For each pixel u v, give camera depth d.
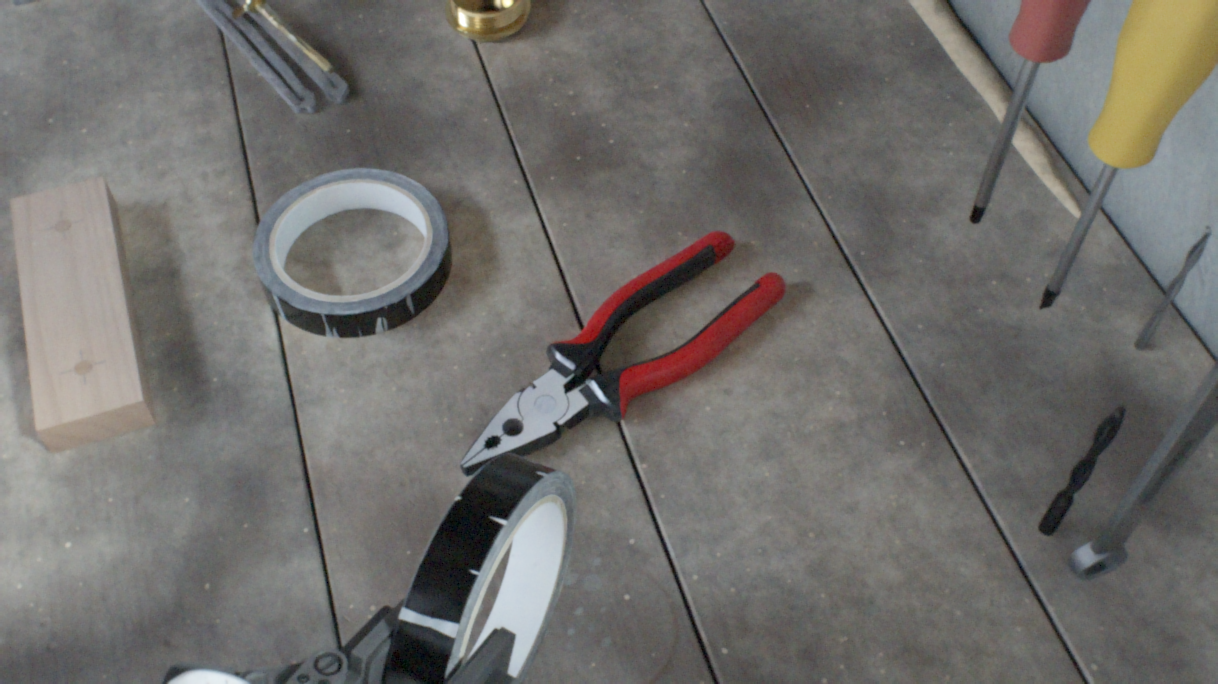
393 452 0.599
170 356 0.633
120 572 0.561
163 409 0.614
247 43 0.769
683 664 0.534
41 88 0.755
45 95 0.751
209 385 0.623
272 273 0.640
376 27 0.789
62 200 0.668
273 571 0.561
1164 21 0.355
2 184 0.706
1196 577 0.559
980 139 0.728
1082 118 0.697
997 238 0.682
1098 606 0.551
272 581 0.558
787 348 0.636
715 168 0.714
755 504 0.582
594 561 0.564
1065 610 0.549
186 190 0.704
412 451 0.599
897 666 0.534
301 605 0.551
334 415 0.612
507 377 0.625
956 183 0.707
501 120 0.739
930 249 0.677
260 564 0.563
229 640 0.541
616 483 0.588
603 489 0.586
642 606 0.551
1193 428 0.405
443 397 0.618
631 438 0.604
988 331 0.643
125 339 0.612
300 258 0.673
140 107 0.745
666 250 0.677
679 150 0.723
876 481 0.589
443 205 0.697
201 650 0.538
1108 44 0.658
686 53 0.774
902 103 0.747
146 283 0.662
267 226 0.660
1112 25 0.651
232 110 0.743
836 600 0.552
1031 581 0.560
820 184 0.706
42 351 0.608
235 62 0.769
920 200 0.699
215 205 0.697
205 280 0.664
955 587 0.556
